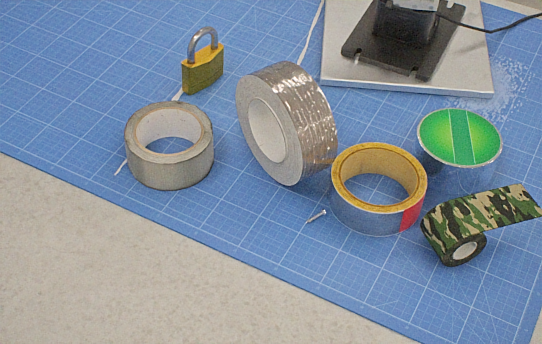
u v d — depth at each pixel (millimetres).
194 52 978
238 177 923
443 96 1032
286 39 1105
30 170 925
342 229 874
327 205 897
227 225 873
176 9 1146
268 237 863
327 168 937
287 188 913
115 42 1090
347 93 1030
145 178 897
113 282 821
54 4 1146
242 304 807
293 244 858
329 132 841
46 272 827
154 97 1014
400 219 852
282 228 873
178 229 868
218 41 1098
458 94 1027
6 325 782
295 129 821
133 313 796
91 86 1025
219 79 1042
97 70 1048
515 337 786
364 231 865
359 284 824
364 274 833
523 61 1086
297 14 1146
